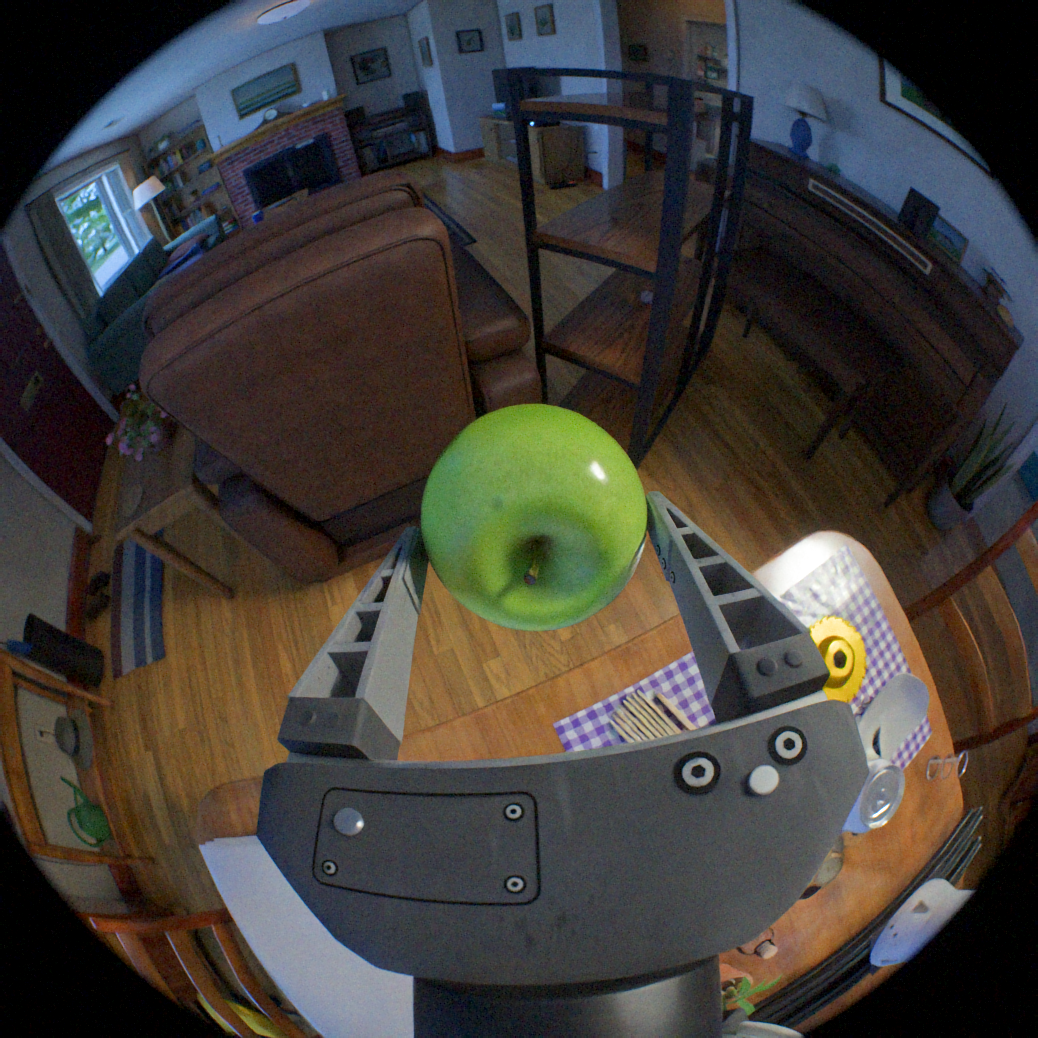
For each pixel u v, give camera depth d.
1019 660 0.276
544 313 1.870
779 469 1.373
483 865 0.052
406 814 0.061
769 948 0.169
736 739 0.062
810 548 0.456
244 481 0.869
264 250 0.438
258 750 1.063
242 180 2.885
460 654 1.186
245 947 0.644
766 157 1.061
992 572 0.360
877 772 0.191
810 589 0.431
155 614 1.303
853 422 1.309
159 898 0.669
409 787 0.065
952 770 0.257
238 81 1.675
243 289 0.414
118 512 0.838
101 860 0.482
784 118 1.001
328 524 1.163
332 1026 0.163
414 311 0.556
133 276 1.859
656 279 0.744
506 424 0.125
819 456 1.384
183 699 1.143
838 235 0.876
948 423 0.781
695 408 1.529
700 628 0.100
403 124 3.261
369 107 3.079
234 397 0.517
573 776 0.064
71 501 1.444
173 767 1.010
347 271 0.443
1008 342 0.471
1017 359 0.563
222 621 1.284
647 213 0.845
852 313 1.176
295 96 2.283
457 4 1.583
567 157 2.638
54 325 1.216
